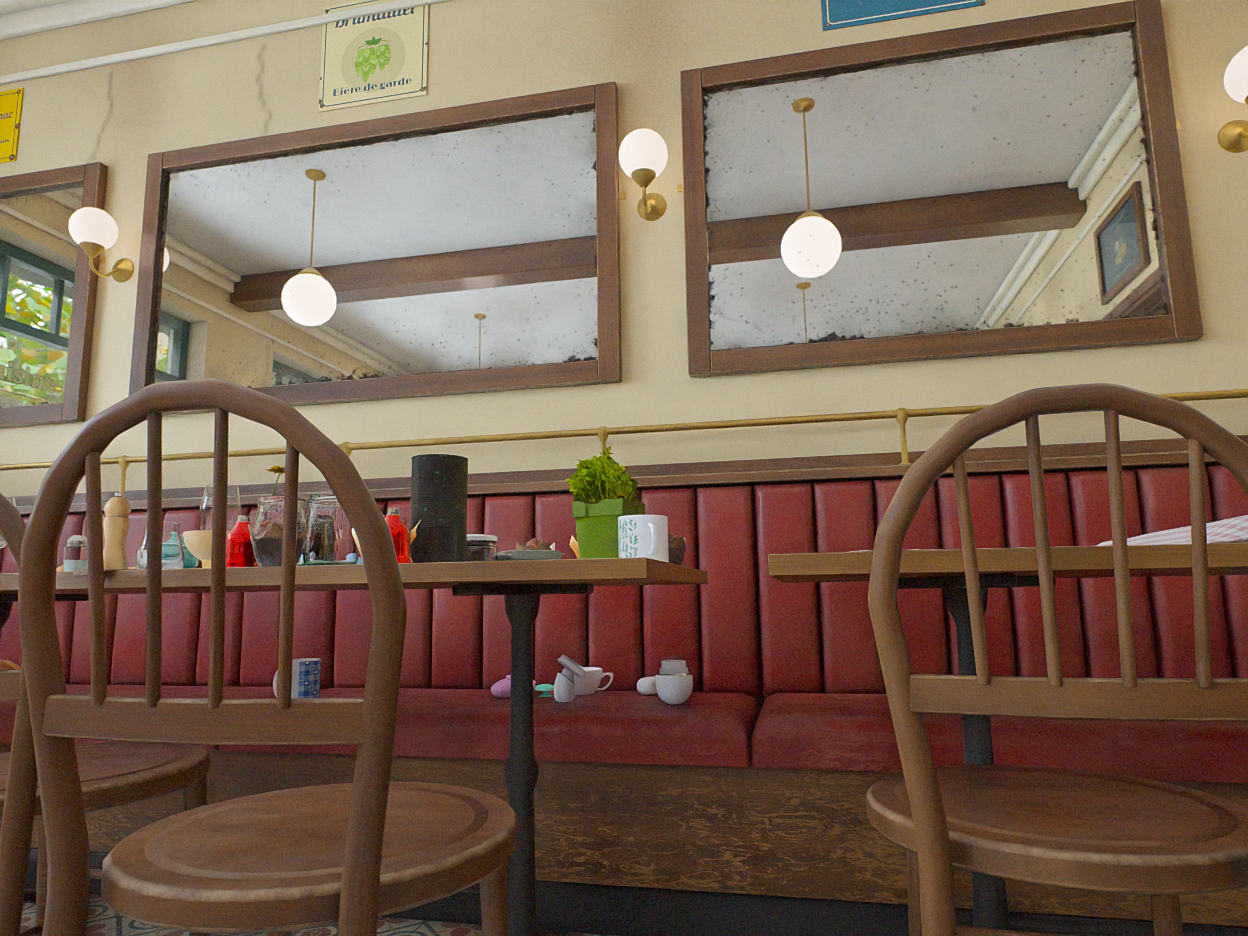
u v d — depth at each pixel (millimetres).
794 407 2230
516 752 1399
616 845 1651
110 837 1911
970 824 825
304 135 2683
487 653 2191
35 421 2758
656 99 2460
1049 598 737
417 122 2592
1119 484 728
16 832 974
